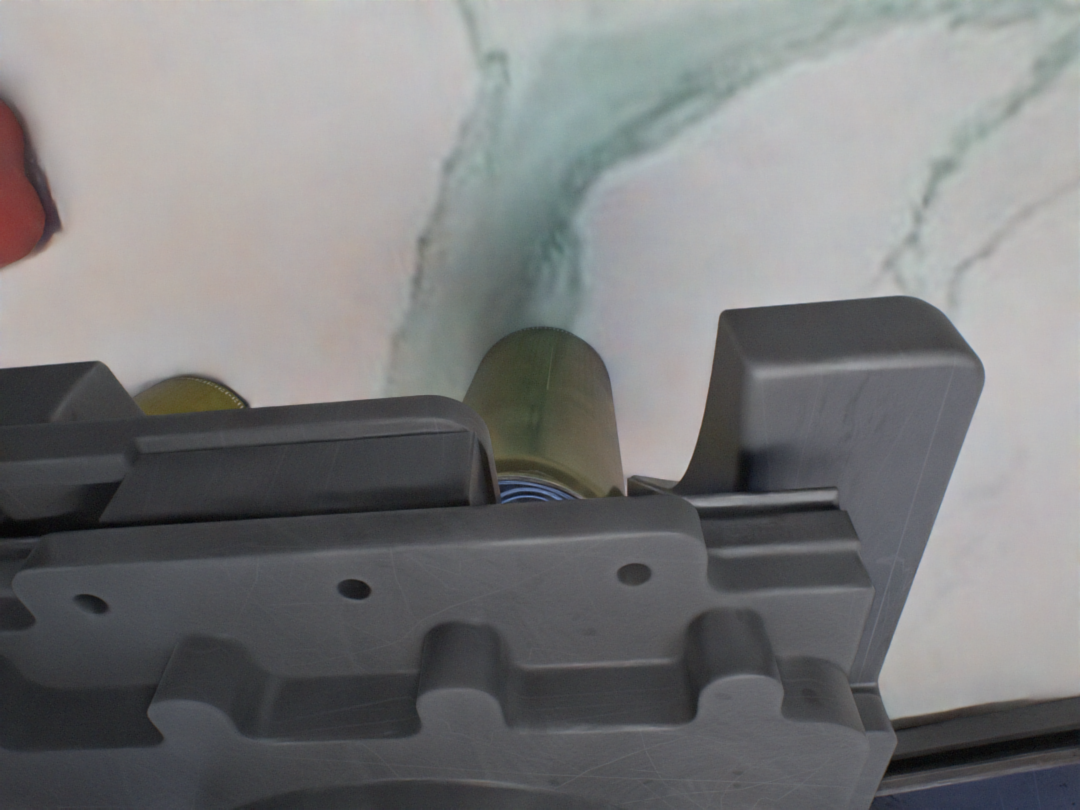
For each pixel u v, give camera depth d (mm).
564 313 277
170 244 278
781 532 56
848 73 244
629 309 275
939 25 237
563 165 259
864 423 66
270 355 291
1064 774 276
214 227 275
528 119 255
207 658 55
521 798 60
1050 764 276
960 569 302
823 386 64
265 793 62
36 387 72
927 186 254
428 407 62
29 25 256
